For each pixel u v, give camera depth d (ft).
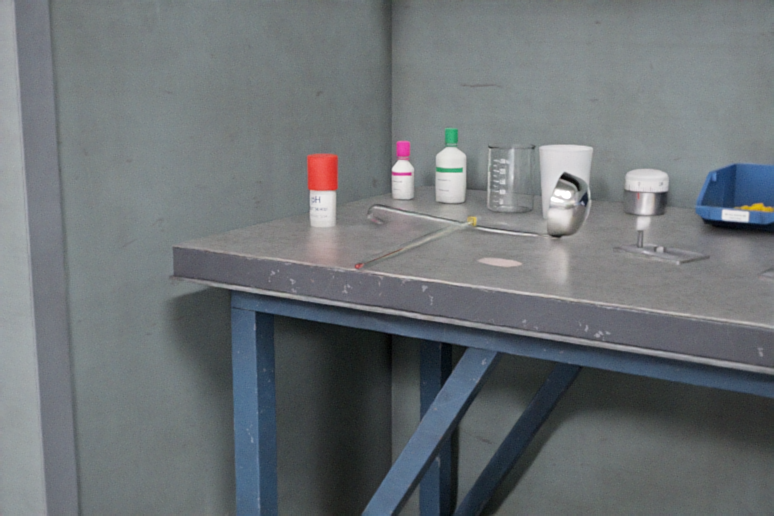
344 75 5.968
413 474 4.404
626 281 3.968
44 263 4.360
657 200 5.298
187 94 4.959
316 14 5.701
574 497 6.206
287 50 5.530
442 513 6.319
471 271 4.128
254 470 4.829
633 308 3.614
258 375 4.744
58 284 4.431
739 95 5.369
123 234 4.719
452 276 4.046
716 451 5.729
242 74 5.261
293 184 5.688
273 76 5.459
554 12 5.791
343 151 6.036
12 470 4.575
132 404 4.873
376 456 6.669
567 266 4.213
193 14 4.937
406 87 6.331
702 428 5.748
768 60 5.272
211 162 5.142
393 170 5.793
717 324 3.477
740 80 5.355
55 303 4.428
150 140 4.795
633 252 4.405
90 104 4.489
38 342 4.376
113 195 4.647
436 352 6.114
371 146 6.264
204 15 4.998
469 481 6.554
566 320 3.746
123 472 4.871
